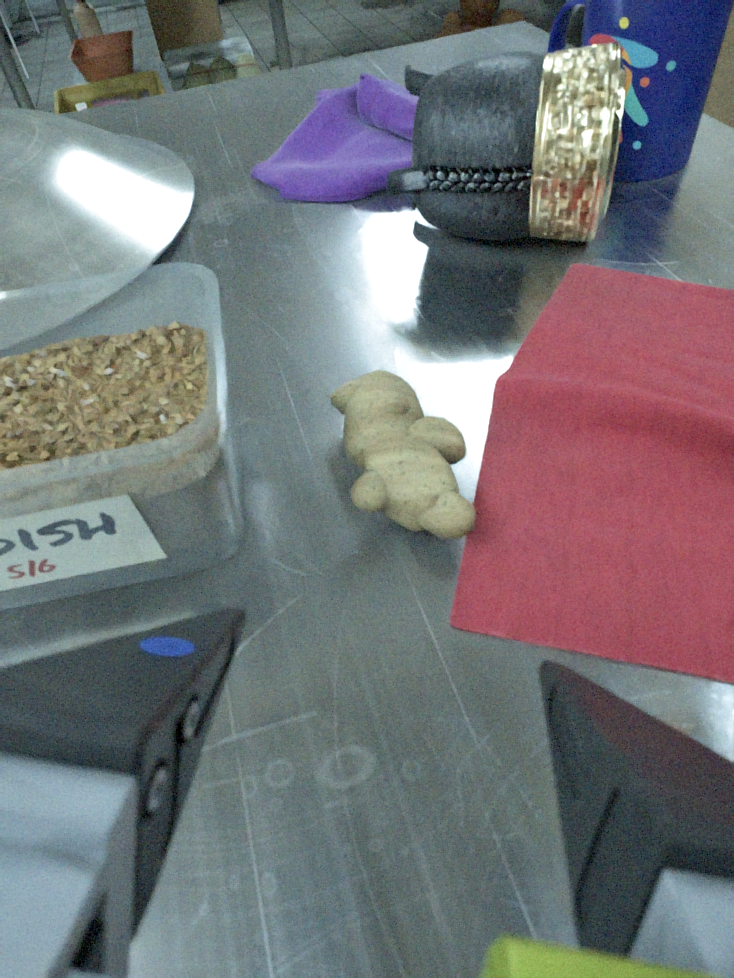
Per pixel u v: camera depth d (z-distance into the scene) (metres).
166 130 0.566
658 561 0.229
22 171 0.394
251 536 0.256
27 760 0.077
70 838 0.070
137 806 0.079
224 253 0.410
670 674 0.203
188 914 0.173
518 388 0.283
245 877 0.177
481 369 0.310
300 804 0.188
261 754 0.199
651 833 0.079
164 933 0.170
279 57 1.786
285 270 0.389
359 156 0.462
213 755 0.200
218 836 0.185
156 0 2.759
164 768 0.087
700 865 0.075
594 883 0.095
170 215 0.430
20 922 0.063
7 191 0.381
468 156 0.326
